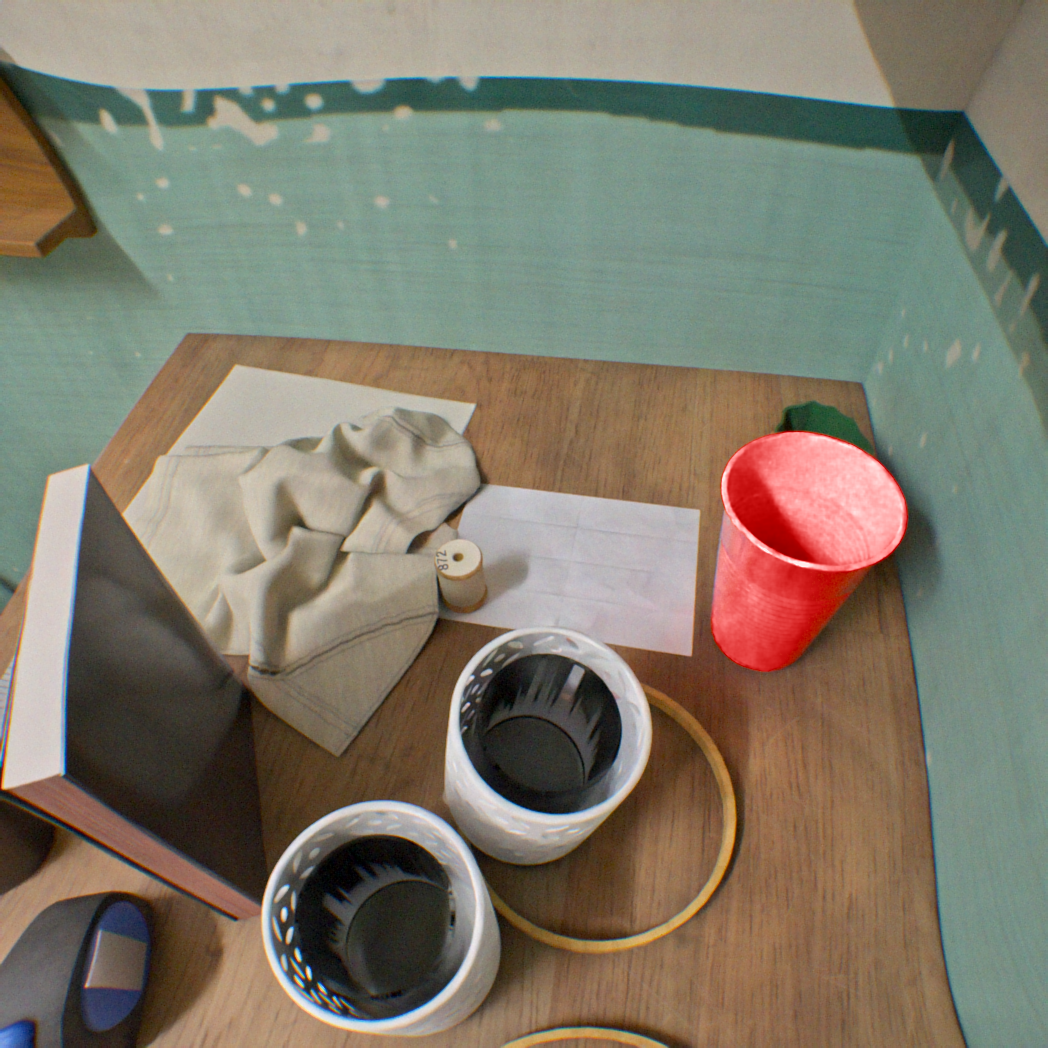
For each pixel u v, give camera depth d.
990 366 0.383
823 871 0.378
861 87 0.433
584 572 0.505
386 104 0.495
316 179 0.551
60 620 0.241
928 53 0.413
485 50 0.456
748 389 0.620
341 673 0.458
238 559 0.489
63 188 0.565
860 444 0.457
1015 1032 0.298
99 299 0.676
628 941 0.351
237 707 0.418
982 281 0.395
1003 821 0.315
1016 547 0.341
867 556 0.390
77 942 0.302
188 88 0.498
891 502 0.370
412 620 0.477
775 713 0.436
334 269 0.617
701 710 0.439
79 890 0.375
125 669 0.277
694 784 0.411
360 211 0.569
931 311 0.477
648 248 0.558
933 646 0.431
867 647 0.462
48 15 0.485
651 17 0.423
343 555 0.514
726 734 0.429
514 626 0.479
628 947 0.351
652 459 0.571
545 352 0.653
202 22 0.462
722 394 0.617
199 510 0.534
